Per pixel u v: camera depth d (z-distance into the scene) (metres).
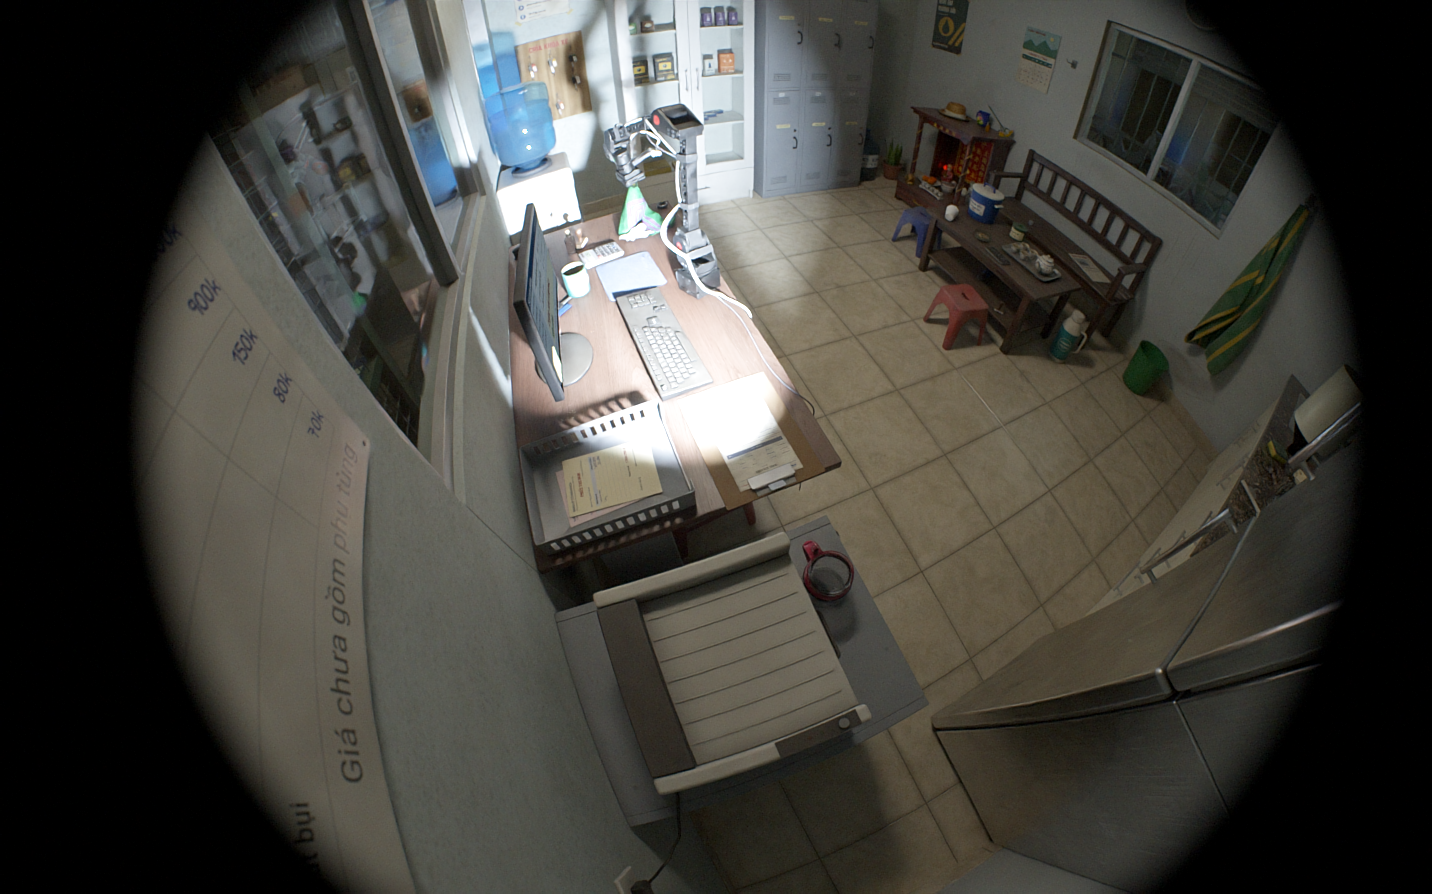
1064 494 1.776
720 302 1.341
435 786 0.245
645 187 2.891
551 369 0.917
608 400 1.122
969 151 2.548
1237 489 0.800
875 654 0.802
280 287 0.244
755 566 0.758
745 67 2.397
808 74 2.526
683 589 0.734
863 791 1.136
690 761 0.537
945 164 3.261
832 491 1.820
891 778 1.156
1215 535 0.728
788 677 0.645
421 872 0.164
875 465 1.889
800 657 0.664
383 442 0.411
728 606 0.716
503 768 0.368
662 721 0.574
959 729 1.072
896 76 3.092
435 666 0.353
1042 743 0.688
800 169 3.180
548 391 1.143
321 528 0.247
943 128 2.653
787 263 2.739
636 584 0.704
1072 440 1.955
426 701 0.306
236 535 0.152
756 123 2.867
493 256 1.289
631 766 0.668
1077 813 0.566
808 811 1.103
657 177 2.865
